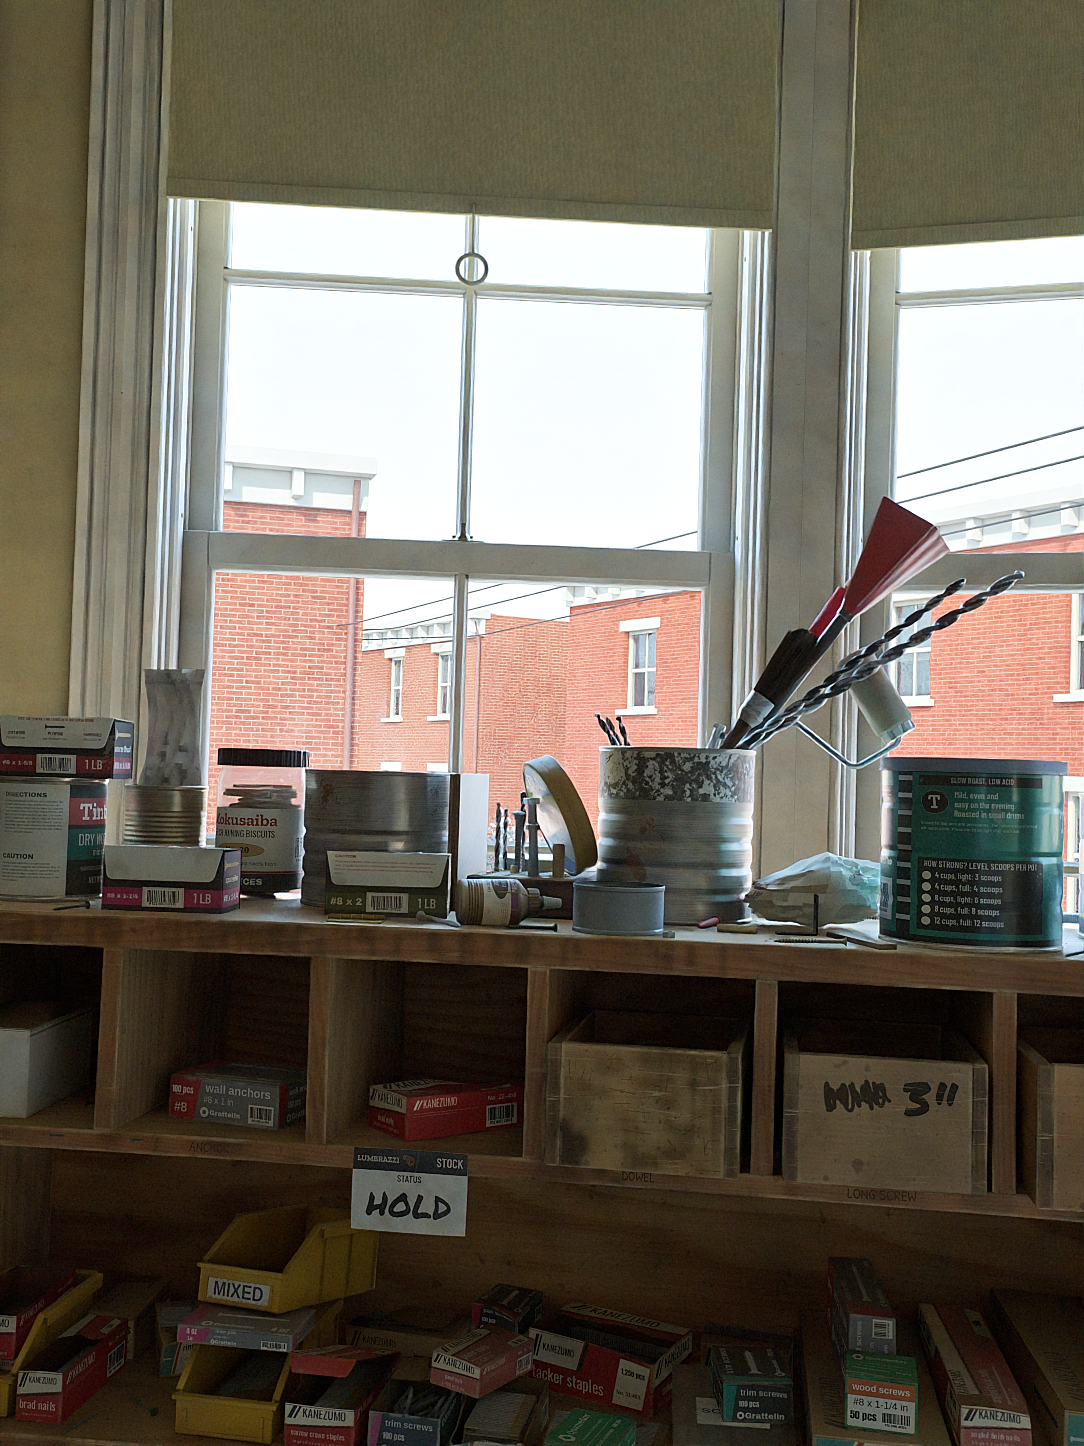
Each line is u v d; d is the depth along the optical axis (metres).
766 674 1.479
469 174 2.154
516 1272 1.626
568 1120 1.308
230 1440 1.383
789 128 2.208
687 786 1.452
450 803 1.530
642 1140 1.296
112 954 1.396
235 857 1.469
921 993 1.576
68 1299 1.519
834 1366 1.423
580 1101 1.307
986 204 2.122
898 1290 1.567
